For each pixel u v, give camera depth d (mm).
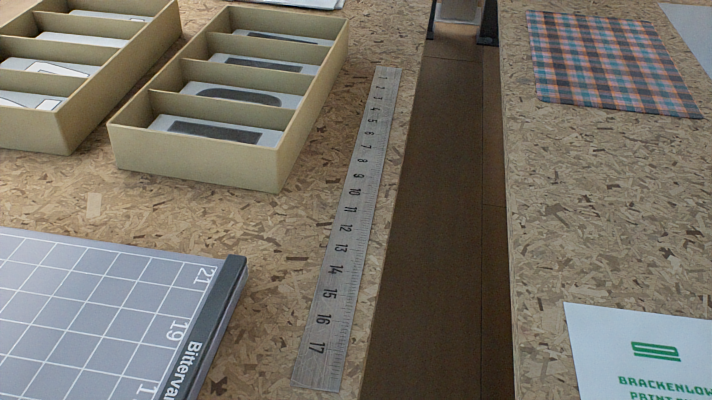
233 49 715
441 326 687
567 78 740
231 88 651
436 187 890
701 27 884
